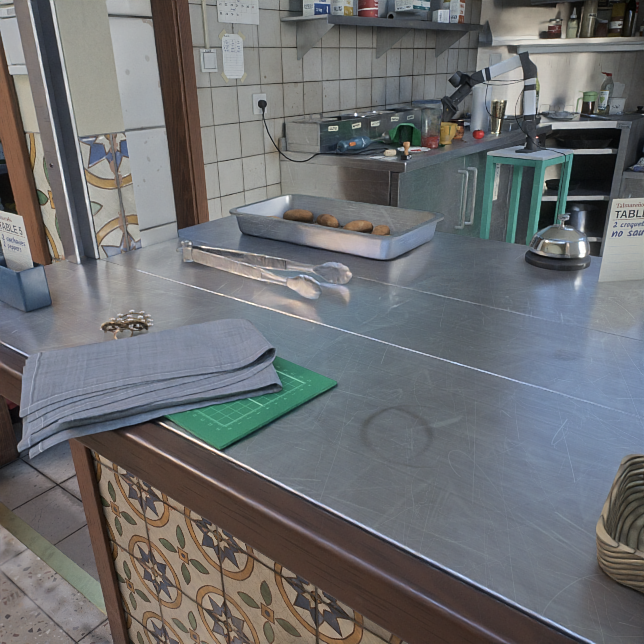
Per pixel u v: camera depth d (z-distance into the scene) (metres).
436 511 0.382
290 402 0.501
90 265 0.871
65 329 0.660
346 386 0.532
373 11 2.941
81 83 0.815
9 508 1.926
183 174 2.522
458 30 3.667
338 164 2.699
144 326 0.641
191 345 0.586
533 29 4.192
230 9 2.461
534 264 0.827
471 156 3.038
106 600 1.329
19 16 0.760
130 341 0.588
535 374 0.545
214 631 1.077
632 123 3.852
